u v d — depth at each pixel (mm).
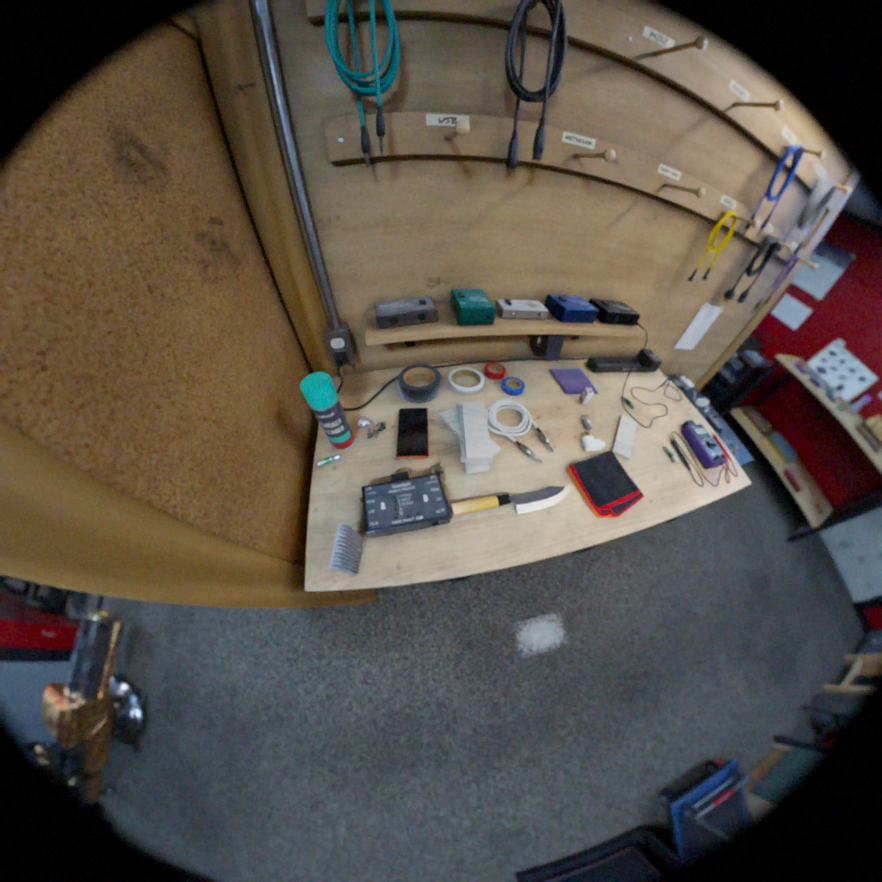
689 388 861
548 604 1038
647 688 730
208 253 259
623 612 969
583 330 523
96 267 113
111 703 493
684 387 874
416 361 739
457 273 528
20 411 72
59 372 98
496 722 739
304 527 532
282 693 795
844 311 628
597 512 454
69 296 96
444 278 536
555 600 1046
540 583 1102
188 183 187
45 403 89
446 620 1023
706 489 469
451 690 835
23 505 68
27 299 66
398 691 835
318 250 424
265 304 440
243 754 592
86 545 106
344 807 499
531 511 470
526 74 191
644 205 374
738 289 534
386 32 134
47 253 70
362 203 375
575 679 817
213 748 580
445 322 520
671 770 456
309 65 160
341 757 643
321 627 995
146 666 748
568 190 369
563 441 569
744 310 606
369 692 829
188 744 563
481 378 676
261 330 428
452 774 606
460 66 185
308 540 442
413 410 621
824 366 838
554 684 816
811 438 1048
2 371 58
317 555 426
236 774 525
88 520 112
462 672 881
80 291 104
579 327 523
